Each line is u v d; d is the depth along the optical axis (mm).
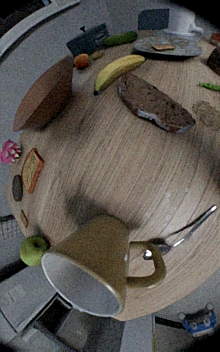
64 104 171
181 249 81
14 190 254
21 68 181
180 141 93
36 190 205
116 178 127
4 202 466
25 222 223
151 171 109
